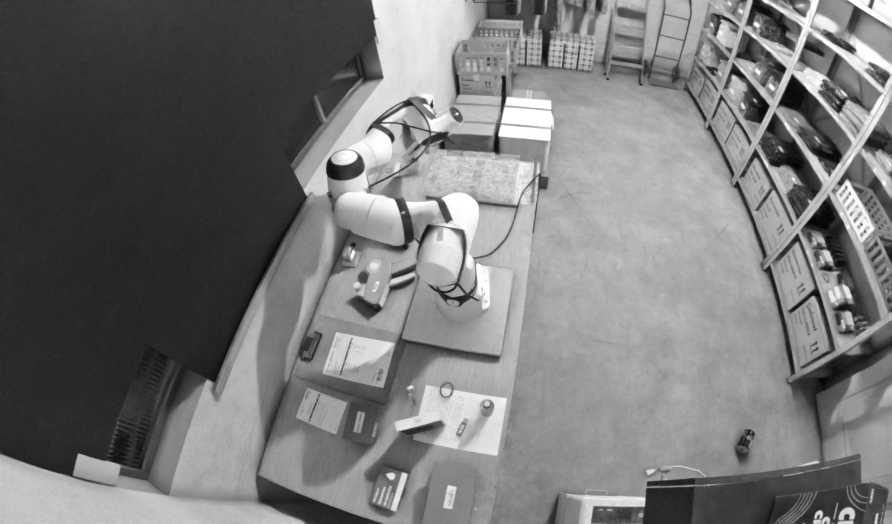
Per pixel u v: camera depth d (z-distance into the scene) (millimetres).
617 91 3502
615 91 3501
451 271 757
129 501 356
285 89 835
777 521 307
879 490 165
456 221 803
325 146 1155
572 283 2133
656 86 3605
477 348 1024
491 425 909
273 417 947
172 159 531
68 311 329
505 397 954
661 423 1587
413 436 902
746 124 2324
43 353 272
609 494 1413
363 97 1345
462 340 1041
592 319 1983
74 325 340
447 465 792
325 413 945
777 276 1884
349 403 963
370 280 1166
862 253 1073
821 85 1308
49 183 275
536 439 1622
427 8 1775
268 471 835
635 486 1416
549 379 1802
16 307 227
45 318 282
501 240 1275
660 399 1664
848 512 185
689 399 1637
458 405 949
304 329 1118
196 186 609
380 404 960
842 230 1509
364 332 1093
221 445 708
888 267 976
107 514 265
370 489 815
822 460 1217
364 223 807
